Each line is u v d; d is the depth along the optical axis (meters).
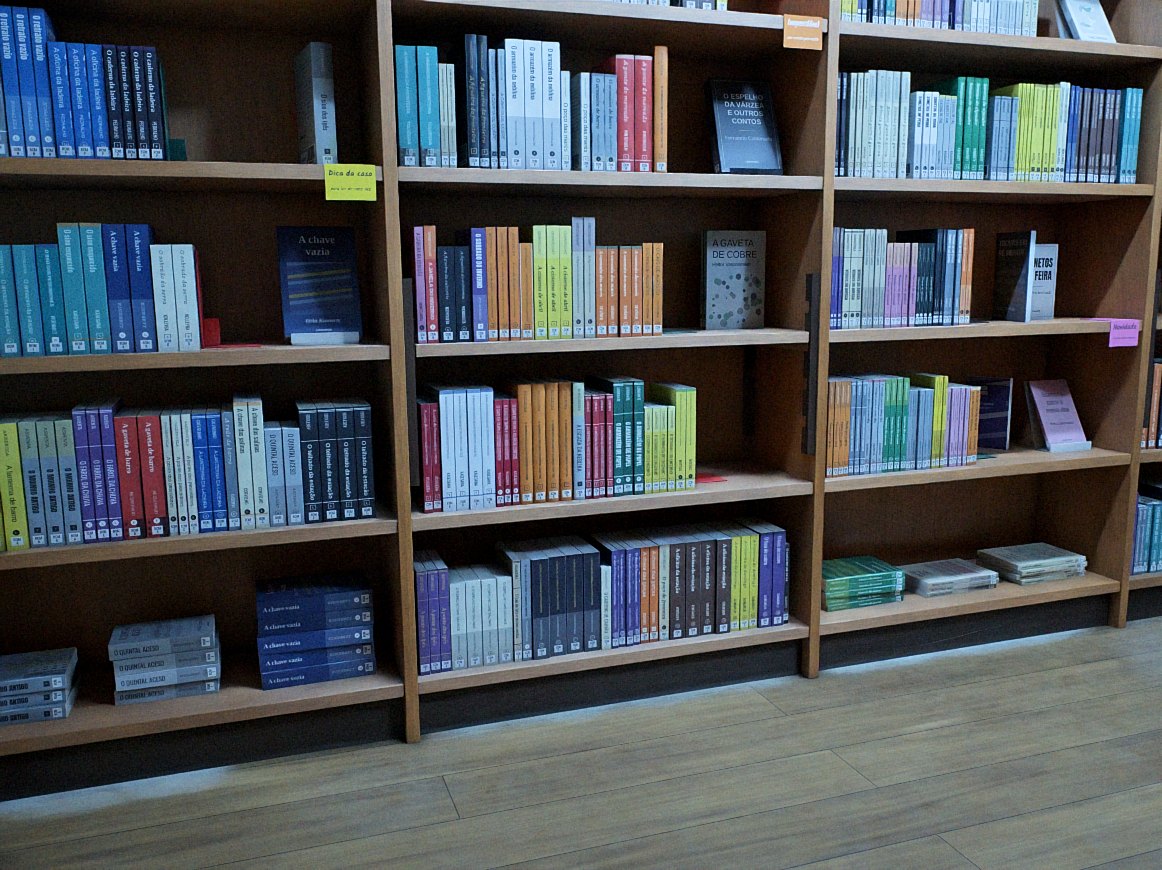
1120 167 2.251
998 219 2.472
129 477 1.669
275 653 1.831
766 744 1.855
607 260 1.889
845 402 2.109
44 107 1.548
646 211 2.165
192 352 1.644
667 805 1.647
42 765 1.692
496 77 1.771
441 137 1.747
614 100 1.843
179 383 1.909
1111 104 2.216
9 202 1.769
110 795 1.697
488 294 1.824
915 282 2.116
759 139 2.043
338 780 1.740
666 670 2.065
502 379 1.977
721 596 2.081
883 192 2.076
